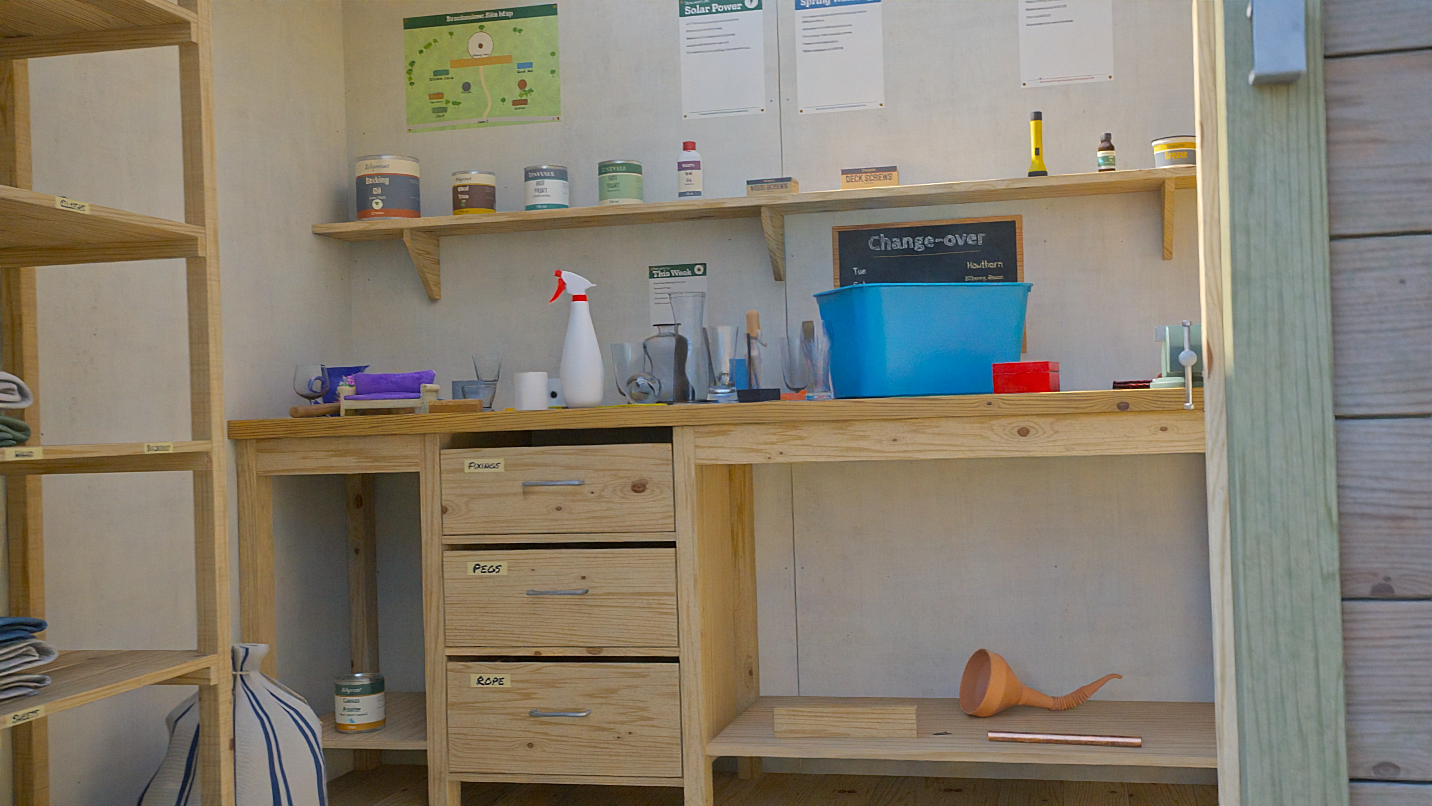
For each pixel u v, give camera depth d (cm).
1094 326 346.9
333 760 373.0
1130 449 289.6
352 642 382.2
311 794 282.9
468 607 320.7
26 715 207.2
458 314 383.1
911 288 305.1
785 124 363.5
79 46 256.3
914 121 356.3
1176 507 342.8
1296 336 97.5
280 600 350.5
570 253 376.2
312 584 365.3
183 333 315.8
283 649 351.1
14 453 206.4
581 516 314.8
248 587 332.5
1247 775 98.3
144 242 253.6
